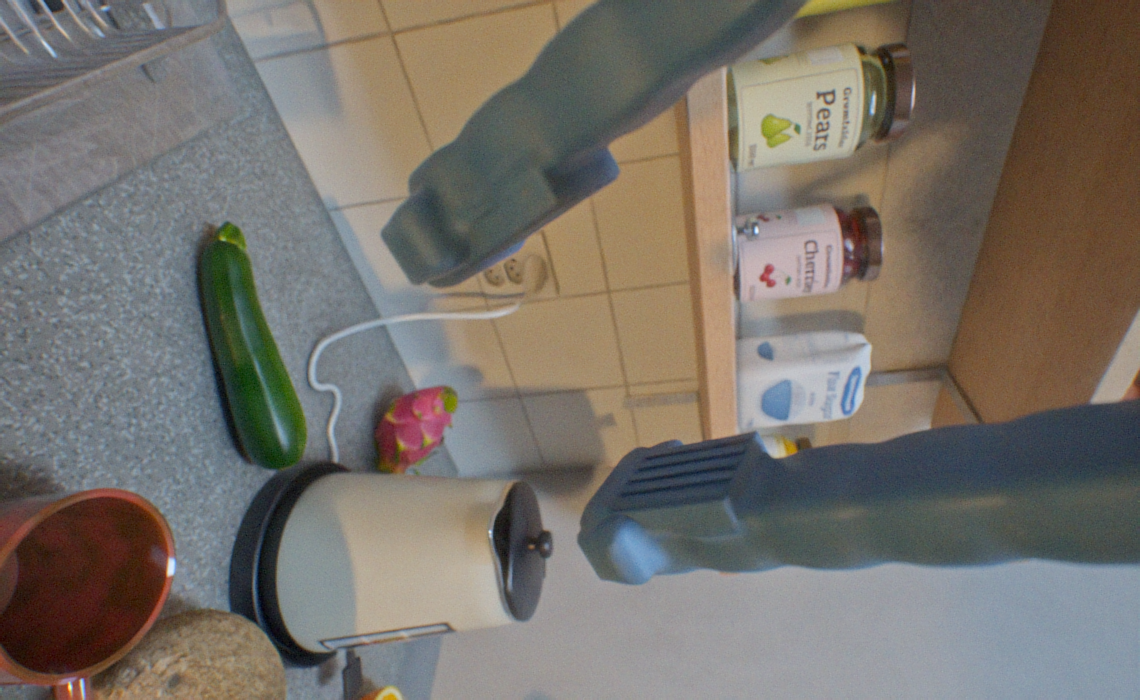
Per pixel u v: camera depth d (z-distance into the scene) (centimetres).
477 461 89.3
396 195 61.5
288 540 46.4
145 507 28.8
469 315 59.0
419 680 69.3
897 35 49.9
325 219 62.5
